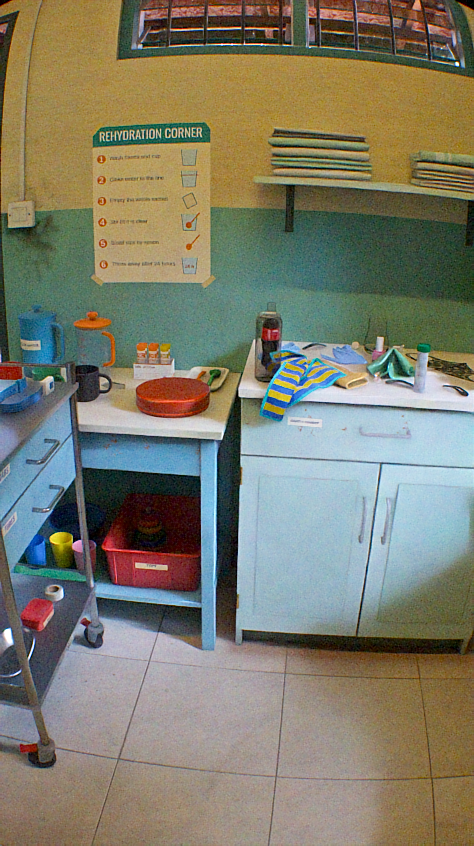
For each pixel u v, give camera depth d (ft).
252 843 4.311
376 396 5.248
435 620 6.106
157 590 6.462
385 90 5.546
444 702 5.731
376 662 6.315
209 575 6.107
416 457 5.463
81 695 5.817
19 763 4.940
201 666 6.278
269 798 4.764
